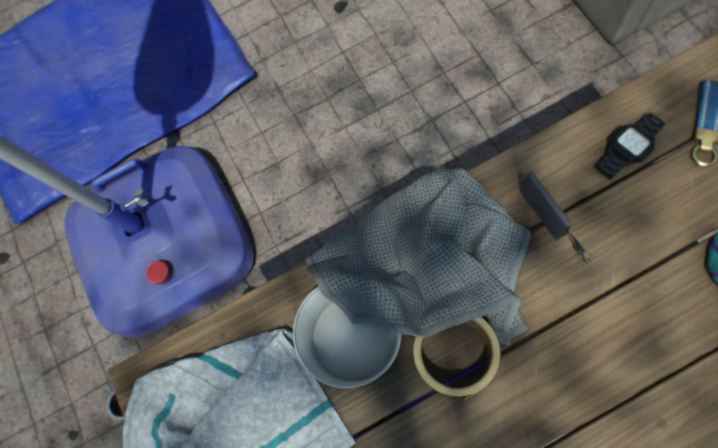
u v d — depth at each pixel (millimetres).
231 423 631
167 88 1567
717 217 653
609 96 714
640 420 600
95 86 1606
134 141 1510
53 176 984
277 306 683
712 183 665
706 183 666
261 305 686
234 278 1326
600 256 656
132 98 1577
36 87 1630
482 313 600
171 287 1285
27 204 1489
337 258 684
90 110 1584
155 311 1292
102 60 1631
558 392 618
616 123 702
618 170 671
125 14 1670
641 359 618
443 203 656
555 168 694
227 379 655
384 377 644
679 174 673
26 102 1618
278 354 648
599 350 626
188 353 679
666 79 711
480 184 687
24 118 1602
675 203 664
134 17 1663
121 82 1600
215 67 1558
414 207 687
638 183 676
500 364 633
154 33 1637
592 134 701
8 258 1483
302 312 615
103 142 1538
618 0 1339
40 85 1630
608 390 613
